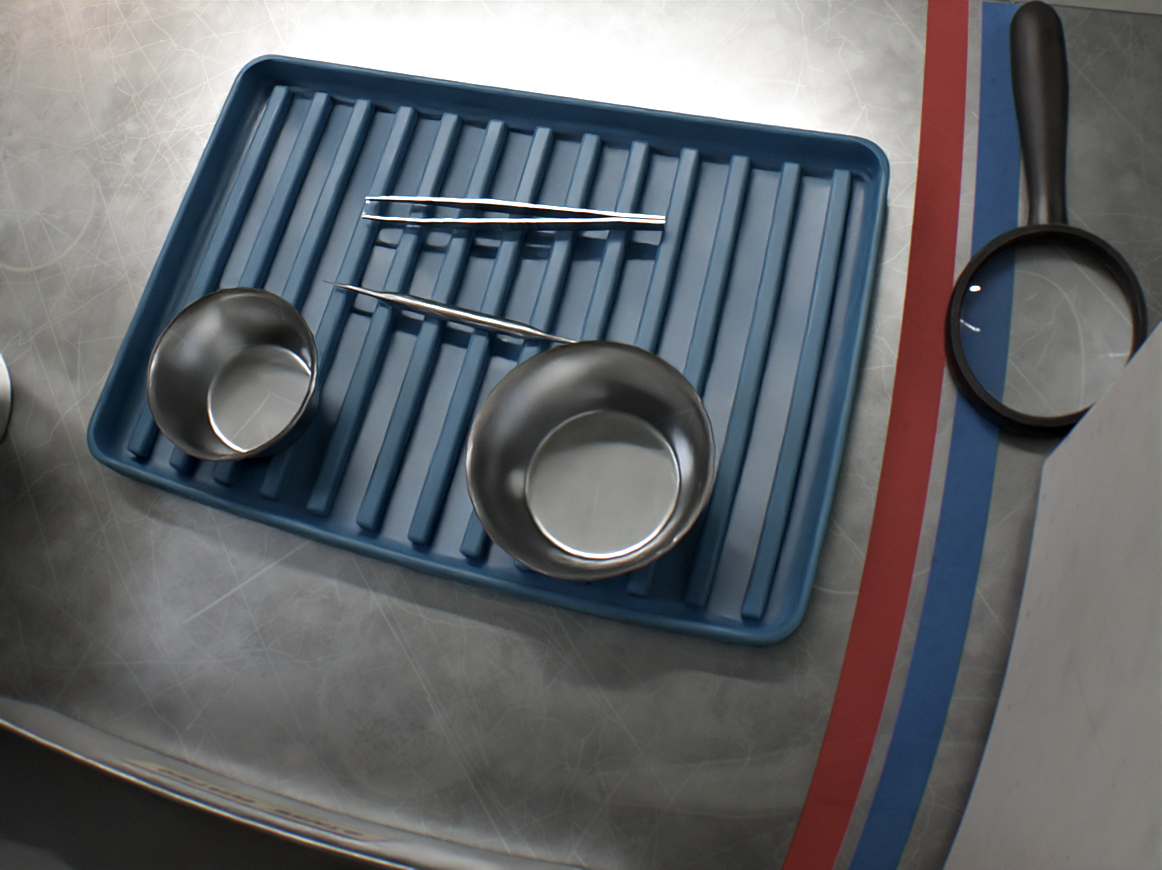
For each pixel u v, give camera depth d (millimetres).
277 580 425
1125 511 242
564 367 405
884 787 323
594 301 452
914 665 348
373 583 417
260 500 442
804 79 498
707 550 385
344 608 413
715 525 390
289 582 424
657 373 392
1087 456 300
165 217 535
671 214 465
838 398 410
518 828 348
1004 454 385
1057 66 451
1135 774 154
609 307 451
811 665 360
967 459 388
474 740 373
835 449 385
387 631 405
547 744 366
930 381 409
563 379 409
